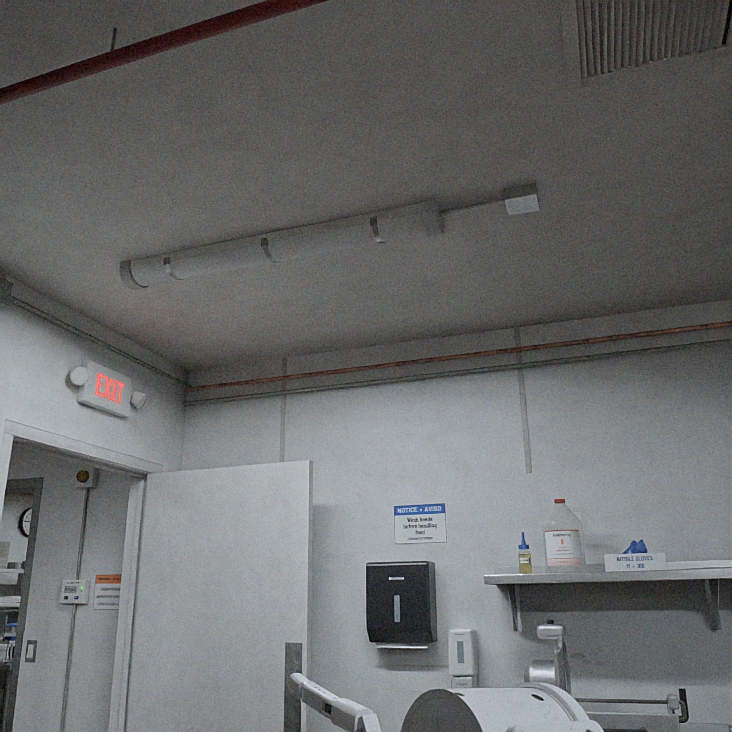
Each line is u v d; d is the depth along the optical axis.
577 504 2.900
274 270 2.643
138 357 3.385
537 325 3.198
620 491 2.858
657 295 2.893
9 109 1.743
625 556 2.565
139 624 3.131
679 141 1.897
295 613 2.864
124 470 3.272
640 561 2.542
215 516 3.148
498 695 0.393
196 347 3.449
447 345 3.321
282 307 2.983
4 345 2.593
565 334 3.139
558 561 2.622
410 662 2.936
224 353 3.539
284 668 2.810
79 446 2.919
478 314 3.077
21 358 2.667
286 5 1.323
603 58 1.590
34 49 1.550
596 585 2.780
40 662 3.561
